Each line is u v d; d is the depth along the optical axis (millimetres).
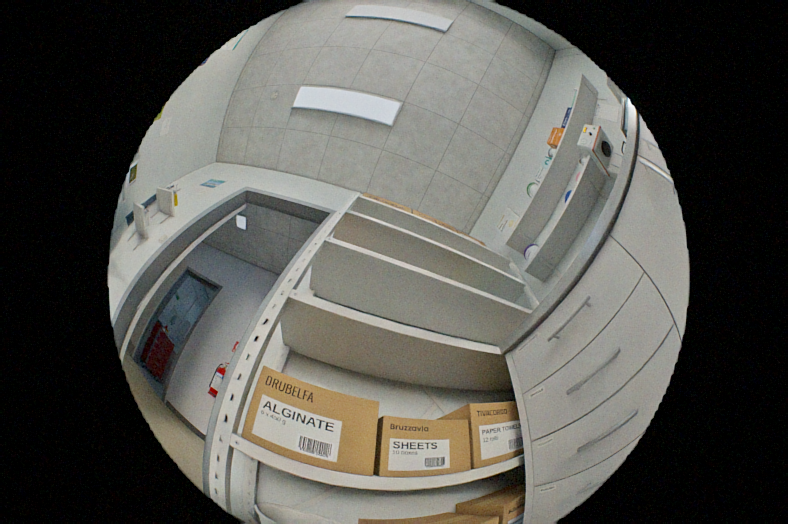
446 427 375
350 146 1809
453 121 1594
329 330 541
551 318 426
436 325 963
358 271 788
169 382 797
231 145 1578
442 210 2229
